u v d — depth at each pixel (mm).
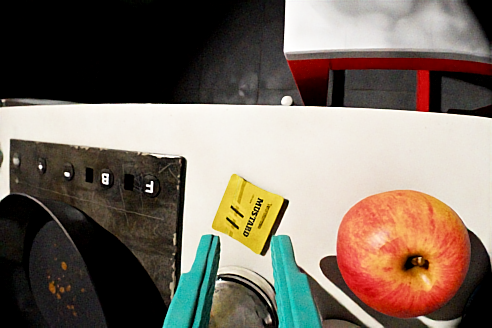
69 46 1505
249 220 182
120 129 231
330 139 168
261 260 186
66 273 253
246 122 188
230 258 195
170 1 1226
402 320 152
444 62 164
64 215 208
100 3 1406
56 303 265
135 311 225
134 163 219
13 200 234
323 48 170
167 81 1236
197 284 104
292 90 1027
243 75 1099
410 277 100
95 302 238
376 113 158
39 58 1519
